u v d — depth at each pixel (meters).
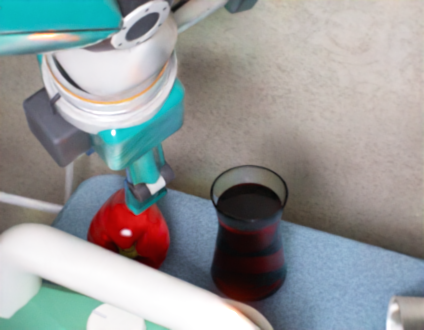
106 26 0.494
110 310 0.761
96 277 0.711
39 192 1.329
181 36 1.088
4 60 1.205
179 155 1.197
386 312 0.862
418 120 1.044
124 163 0.639
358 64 1.029
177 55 1.106
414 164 1.080
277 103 1.097
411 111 1.040
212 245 0.913
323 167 1.128
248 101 1.109
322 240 0.914
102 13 0.485
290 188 1.165
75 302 0.778
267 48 1.057
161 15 0.522
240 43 1.066
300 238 0.916
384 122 1.061
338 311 0.864
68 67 0.578
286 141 1.125
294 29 1.031
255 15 1.037
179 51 1.102
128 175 0.689
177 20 0.633
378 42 1.004
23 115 1.251
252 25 1.046
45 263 0.727
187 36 1.085
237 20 1.049
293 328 0.854
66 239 0.731
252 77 1.087
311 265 0.896
